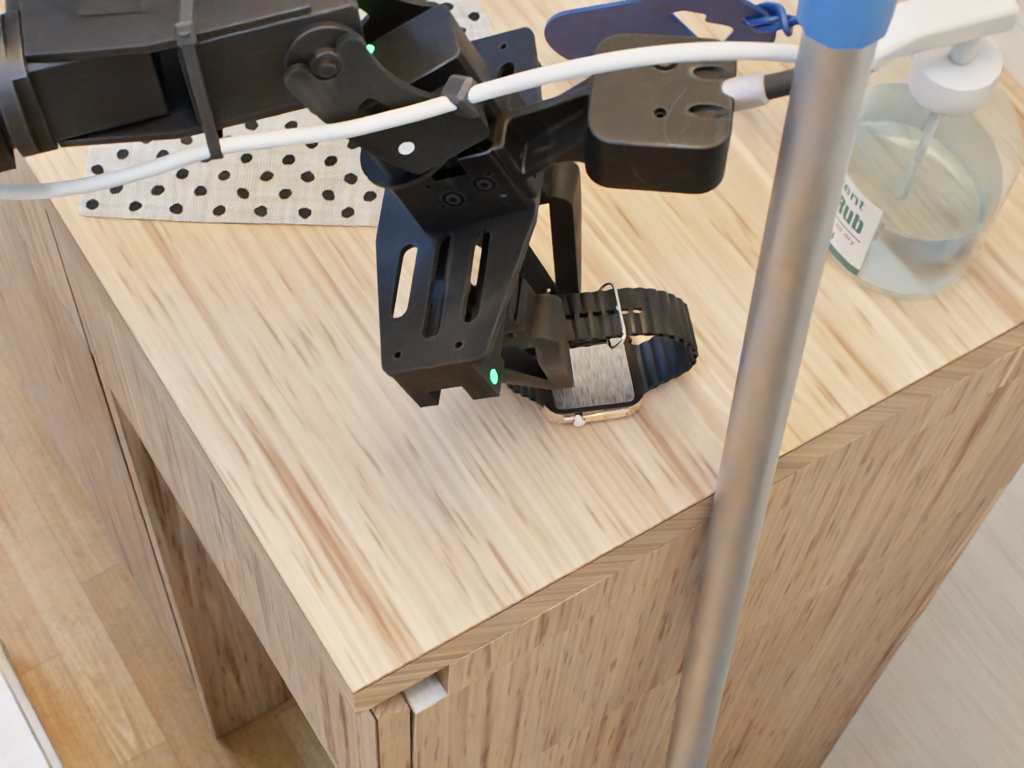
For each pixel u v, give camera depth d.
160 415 0.913
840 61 0.506
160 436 0.955
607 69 0.538
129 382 0.965
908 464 0.861
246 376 0.774
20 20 0.570
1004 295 0.779
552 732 0.919
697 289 0.786
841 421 0.754
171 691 1.687
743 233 0.799
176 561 1.315
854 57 0.504
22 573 1.749
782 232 0.575
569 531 0.735
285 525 0.741
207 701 1.574
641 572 0.777
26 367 1.587
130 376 0.948
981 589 1.087
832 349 0.770
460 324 0.619
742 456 0.687
